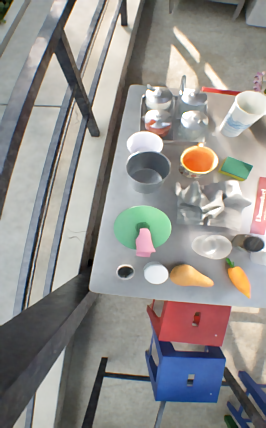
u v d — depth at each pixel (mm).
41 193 709
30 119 1508
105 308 1334
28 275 681
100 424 1229
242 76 1535
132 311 1330
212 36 1592
